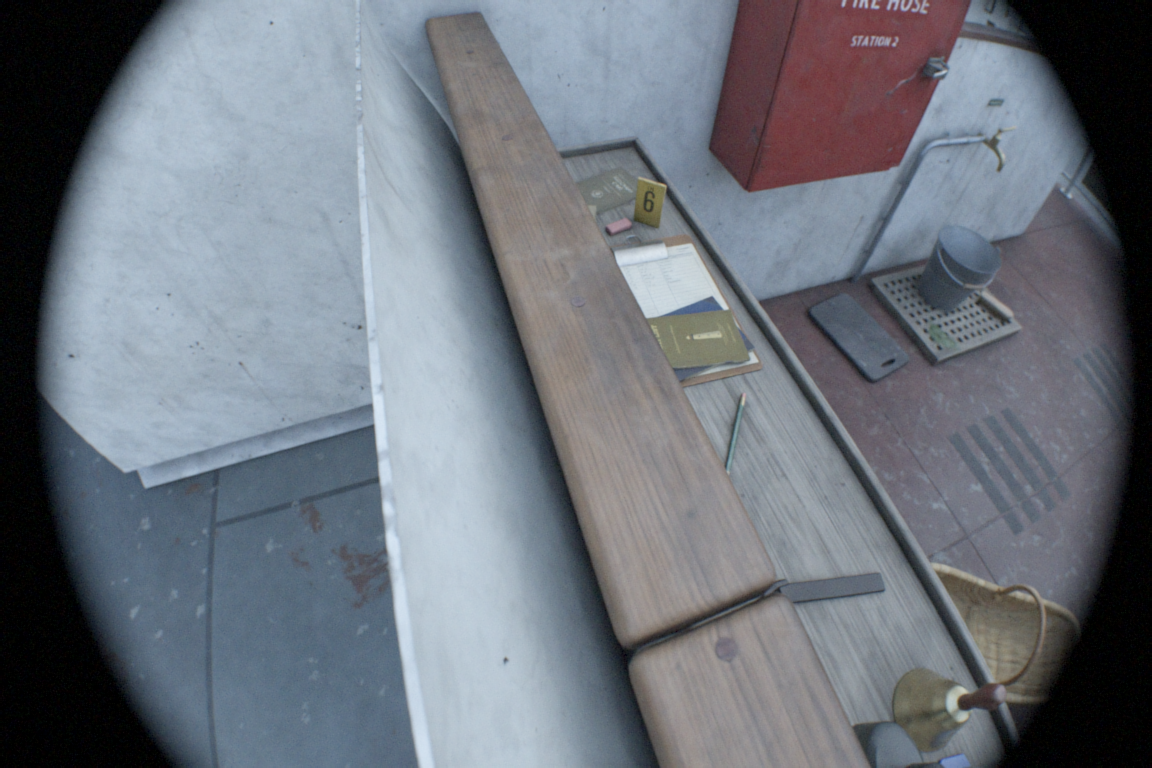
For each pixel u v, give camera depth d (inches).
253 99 35.03
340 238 47.20
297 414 63.67
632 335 17.16
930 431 66.85
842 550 23.18
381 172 20.59
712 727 10.54
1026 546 56.83
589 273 18.91
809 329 77.29
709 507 13.62
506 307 30.72
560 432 15.01
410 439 12.90
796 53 38.45
